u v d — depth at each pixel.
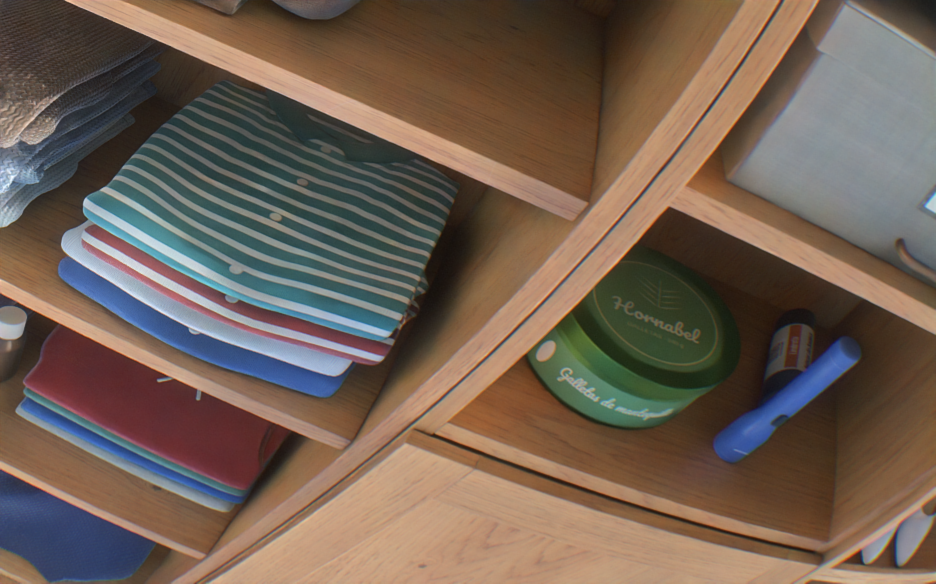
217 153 0.786
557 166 0.504
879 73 0.378
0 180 0.705
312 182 0.779
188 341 0.689
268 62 0.537
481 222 0.792
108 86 0.790
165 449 0.831
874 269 0.398
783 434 0.573
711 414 0.597
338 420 0.648
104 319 0.706
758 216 0.427
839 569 0.412
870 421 0.526
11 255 0.750
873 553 0.411
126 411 0.870
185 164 0.755
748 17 0.384
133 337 0.694
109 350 0.953
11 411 0.922
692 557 0.485
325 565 0.679
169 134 0.787
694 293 0.650
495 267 0.611
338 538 0.643
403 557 0.632
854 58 0.385
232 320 0.646
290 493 0.685
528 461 0.549
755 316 0.739
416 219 0.758
